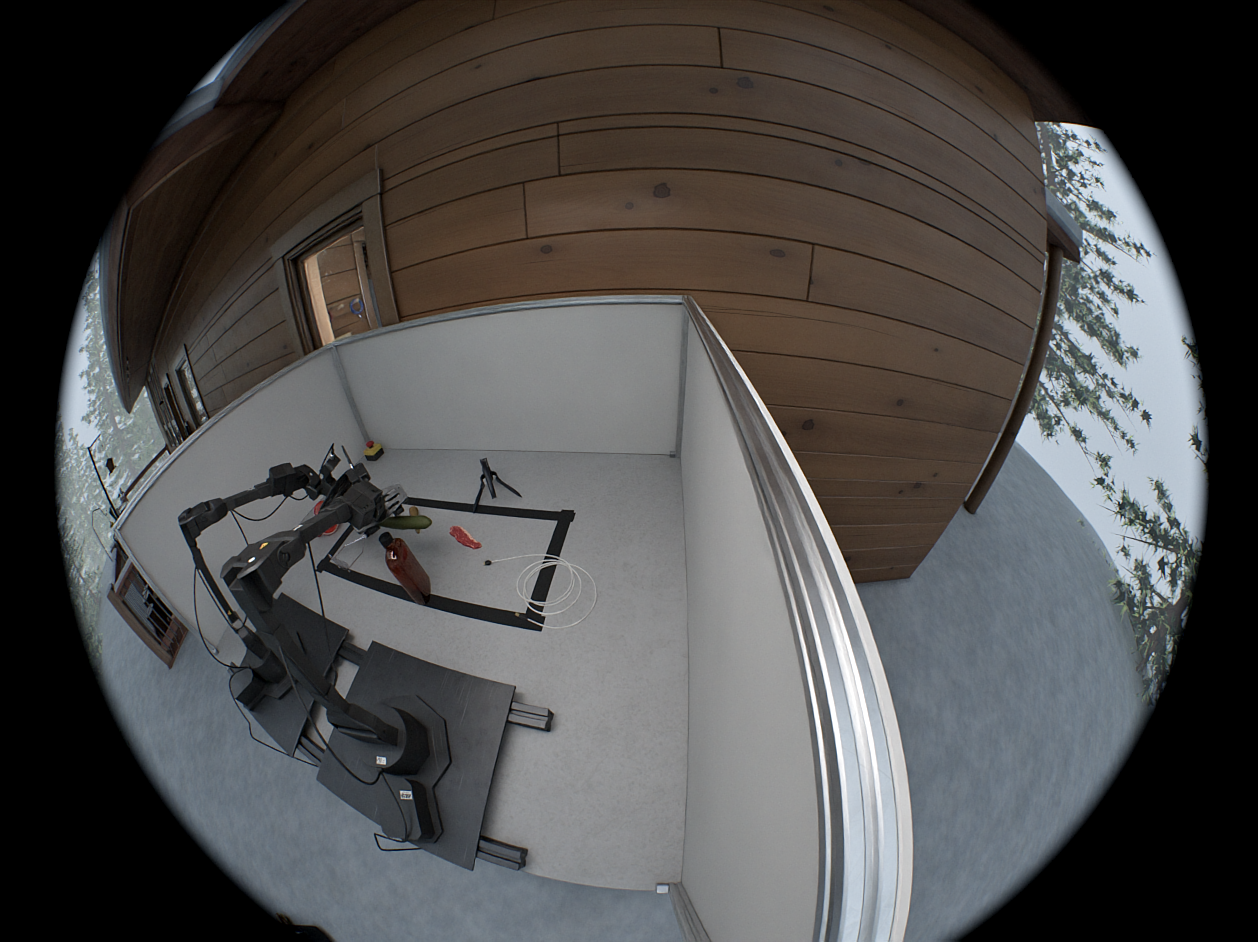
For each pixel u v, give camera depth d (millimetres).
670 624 658
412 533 872
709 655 384
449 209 756
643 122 590
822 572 120
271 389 709
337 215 690
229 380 1201
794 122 519
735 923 60
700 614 496
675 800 360
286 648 205
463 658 575
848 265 755
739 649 253
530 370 1037
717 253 810
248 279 789
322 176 578
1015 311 622
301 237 711
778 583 187
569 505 980
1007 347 721
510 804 340
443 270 884
